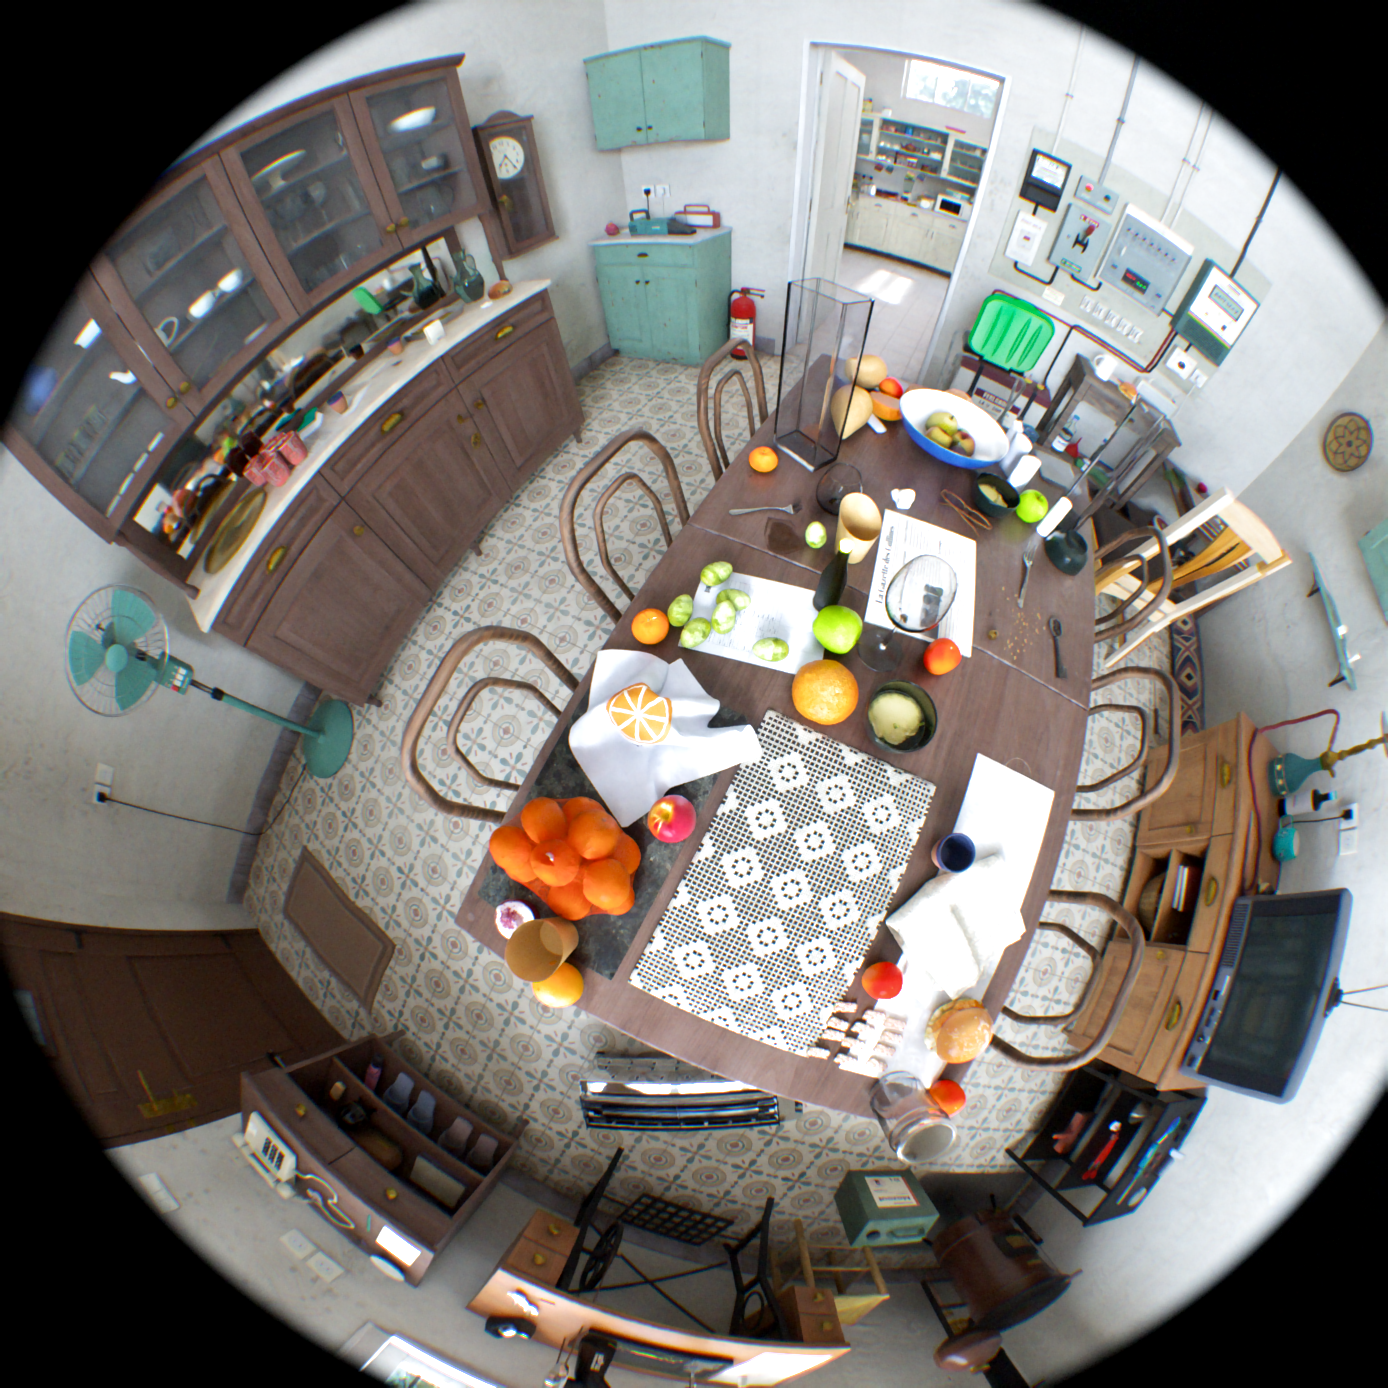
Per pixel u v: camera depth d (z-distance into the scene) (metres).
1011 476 0.814
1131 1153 0.468
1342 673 0.467
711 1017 0.529
